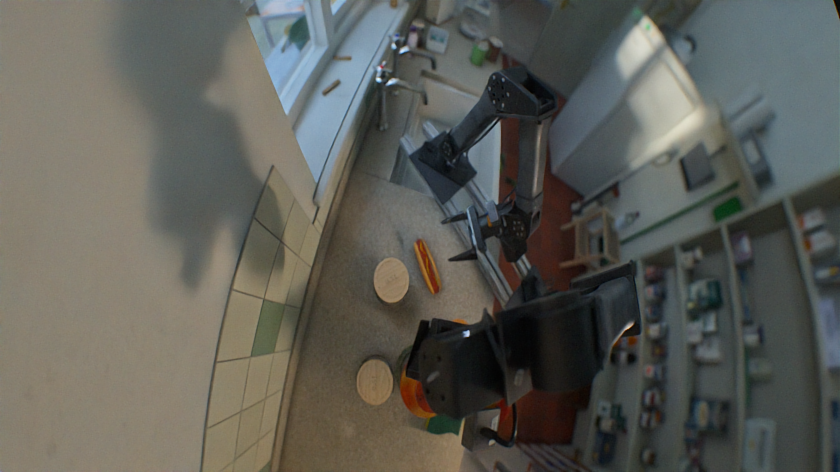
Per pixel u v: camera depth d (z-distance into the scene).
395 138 0.775
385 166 0.745
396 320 0.637
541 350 0.133
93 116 0.052
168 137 0.126
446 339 0.168
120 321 0.098
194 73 0.132
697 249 0.486
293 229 0.443
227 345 0.272
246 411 0.338
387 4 0.745
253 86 0.222
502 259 1.647
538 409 1.387
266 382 0.418
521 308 0.165
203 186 0.189
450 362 0.155
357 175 0.733
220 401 0.257
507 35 2.112
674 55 0.474
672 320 0.696
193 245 0.190
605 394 1.040
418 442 0.559
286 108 0.518
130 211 0.102
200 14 0.110
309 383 0.581
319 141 0.548
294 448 0.530
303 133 0.553
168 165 0.134
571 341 0.115
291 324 0.521
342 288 0.649
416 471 0.537
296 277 0.506
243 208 0.275
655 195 0.932
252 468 0.362
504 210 0.506
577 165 1.584
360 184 0.726
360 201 0.712
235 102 0.202
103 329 0.080
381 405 0.580
